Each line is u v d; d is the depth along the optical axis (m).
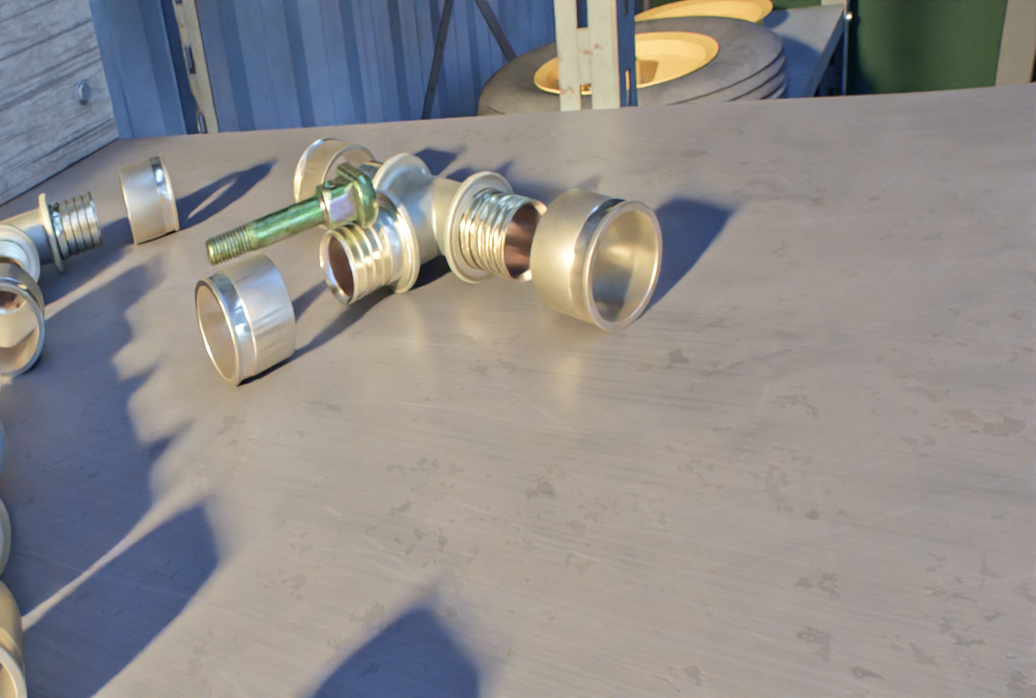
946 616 0.202
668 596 0.227
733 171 0.418
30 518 0.329
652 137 0.476
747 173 0.412
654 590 0.230
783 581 0.222
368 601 0.251
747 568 0.228
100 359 0.425
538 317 0.355
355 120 1.316
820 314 0.309
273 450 0.325
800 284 0.327
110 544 0.303
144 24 0.982
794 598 0.217
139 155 0.717
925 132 0.401
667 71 1.260
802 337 0.301
